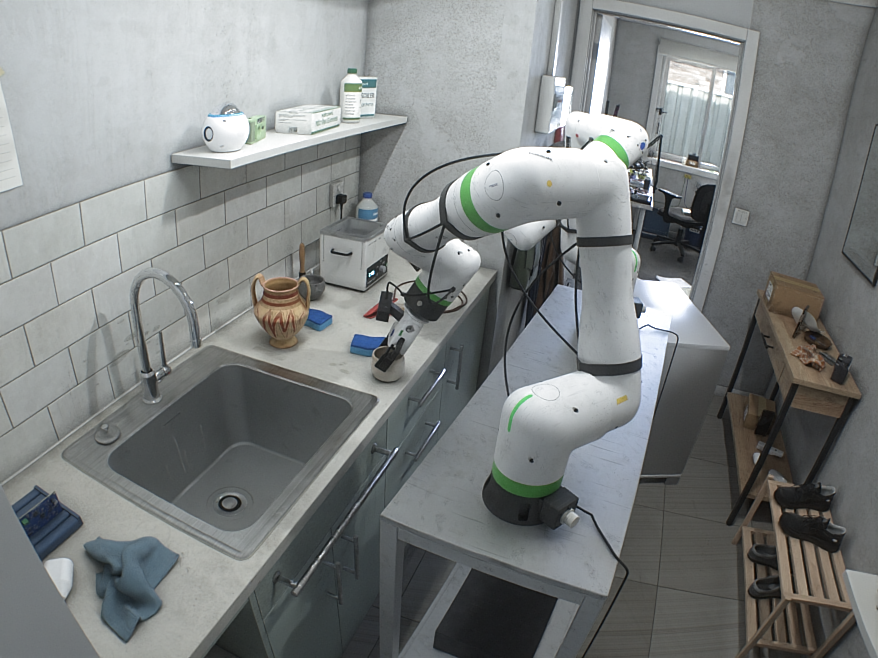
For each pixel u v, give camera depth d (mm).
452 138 2042
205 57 1233
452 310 1834
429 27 1885
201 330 1511
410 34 1917
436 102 2001
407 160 2134
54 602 417
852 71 2231
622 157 1474
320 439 1431
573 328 1753
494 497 1021
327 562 1198
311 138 1481
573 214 935
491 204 902
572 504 976
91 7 867
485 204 913
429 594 1861
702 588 1912
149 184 1182
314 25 1635
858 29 2142
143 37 1019
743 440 2509
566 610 1593
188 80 1206
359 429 1256
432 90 1986
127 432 1123
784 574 1503
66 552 800
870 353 1794
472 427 1260
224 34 1268
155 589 784
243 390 1461
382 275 2004
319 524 1139
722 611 1800
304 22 1579
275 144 1373
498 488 1010
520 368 1508
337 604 1353
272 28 1444
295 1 1497
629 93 5747
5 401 890
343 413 1371
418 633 1484
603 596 863
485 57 1874
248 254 1650
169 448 1253
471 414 1304
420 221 1135
